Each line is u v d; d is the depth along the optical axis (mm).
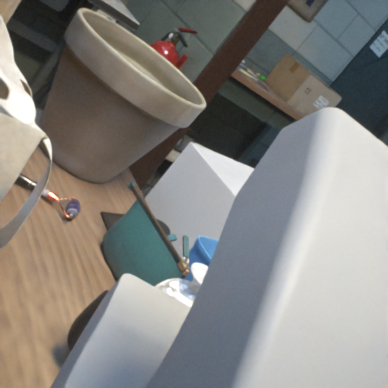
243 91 2985
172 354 94
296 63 3337
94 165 865
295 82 3300
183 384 86
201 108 859
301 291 82
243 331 80
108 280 706
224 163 1172
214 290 95
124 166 901
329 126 114
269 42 3550
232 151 4032
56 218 743
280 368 77
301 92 3303
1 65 507
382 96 4465
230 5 2341
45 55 2992
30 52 2947
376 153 120
